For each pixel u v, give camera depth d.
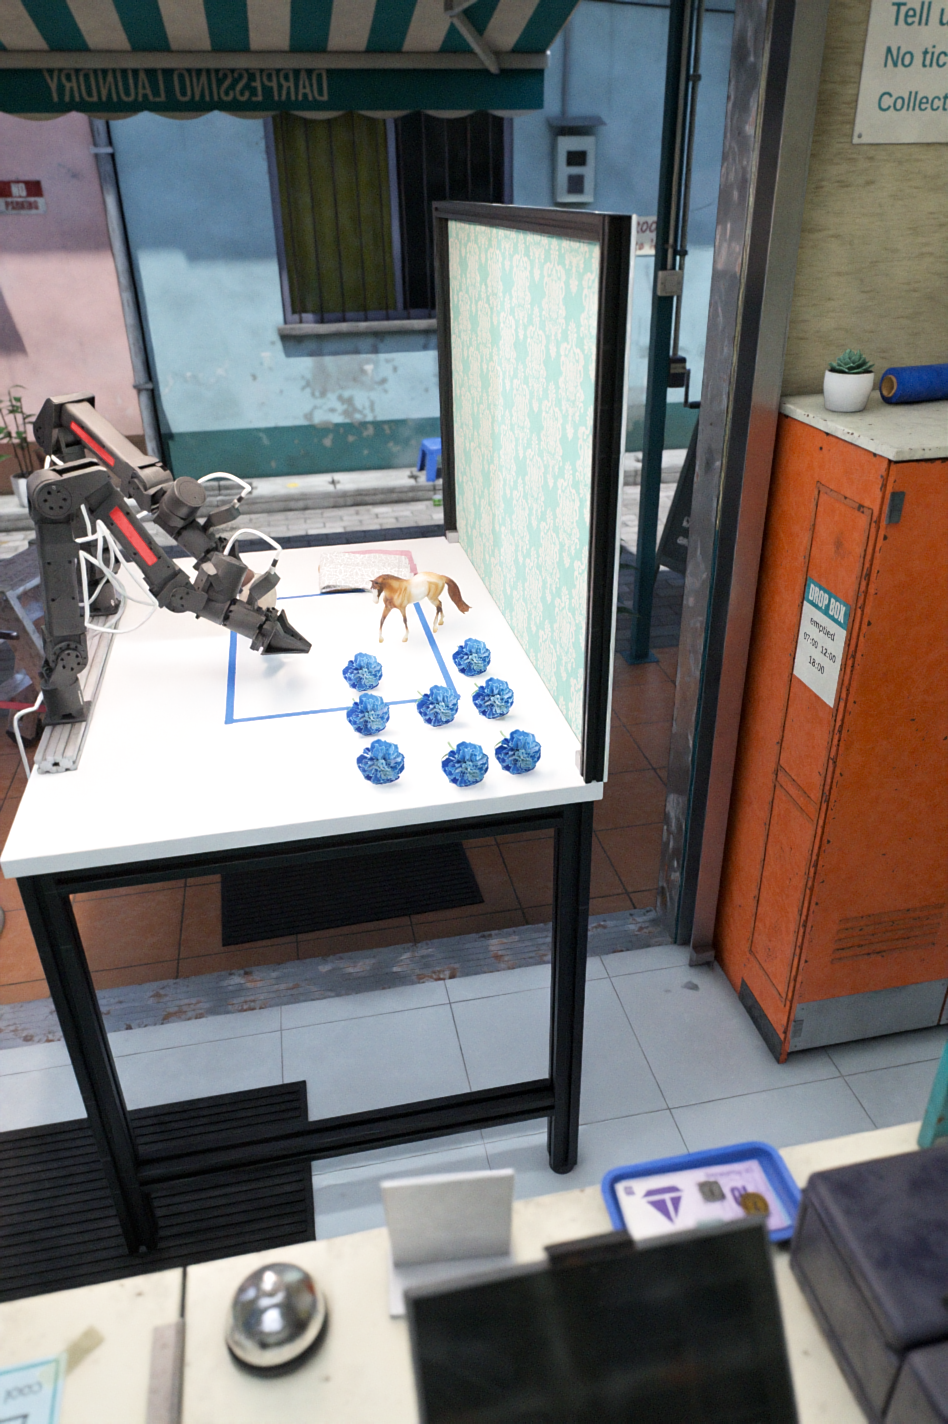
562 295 1.434
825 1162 0.943
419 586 1.944
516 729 1.515
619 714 3.614
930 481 1.554
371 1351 0.798
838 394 1.736
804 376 1.892
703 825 2.354
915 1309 0.694
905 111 1.702
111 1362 0.793
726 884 2.355
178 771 1.557
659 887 2.580
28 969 2.485
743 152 1.715
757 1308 0.659
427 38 3.857
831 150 1.711
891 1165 0.795
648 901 2.677
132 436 5.945
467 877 2.773
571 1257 0.643
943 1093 0.905
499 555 2.060
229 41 3.761
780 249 1.687
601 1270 0.647
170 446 6.016
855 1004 2.104
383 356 6.024
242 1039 2.269
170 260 5.555
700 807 2.326
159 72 3.900
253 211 5.525
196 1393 0.772
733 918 2.336
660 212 3.262
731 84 1.730
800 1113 2.064
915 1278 0.713
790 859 2.016
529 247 1.576
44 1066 2.209
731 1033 2.260
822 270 1.805
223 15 3.515
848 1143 0.961
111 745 1.633
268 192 5.497
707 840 2.274
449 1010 2.338
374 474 6.227
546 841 2.928
